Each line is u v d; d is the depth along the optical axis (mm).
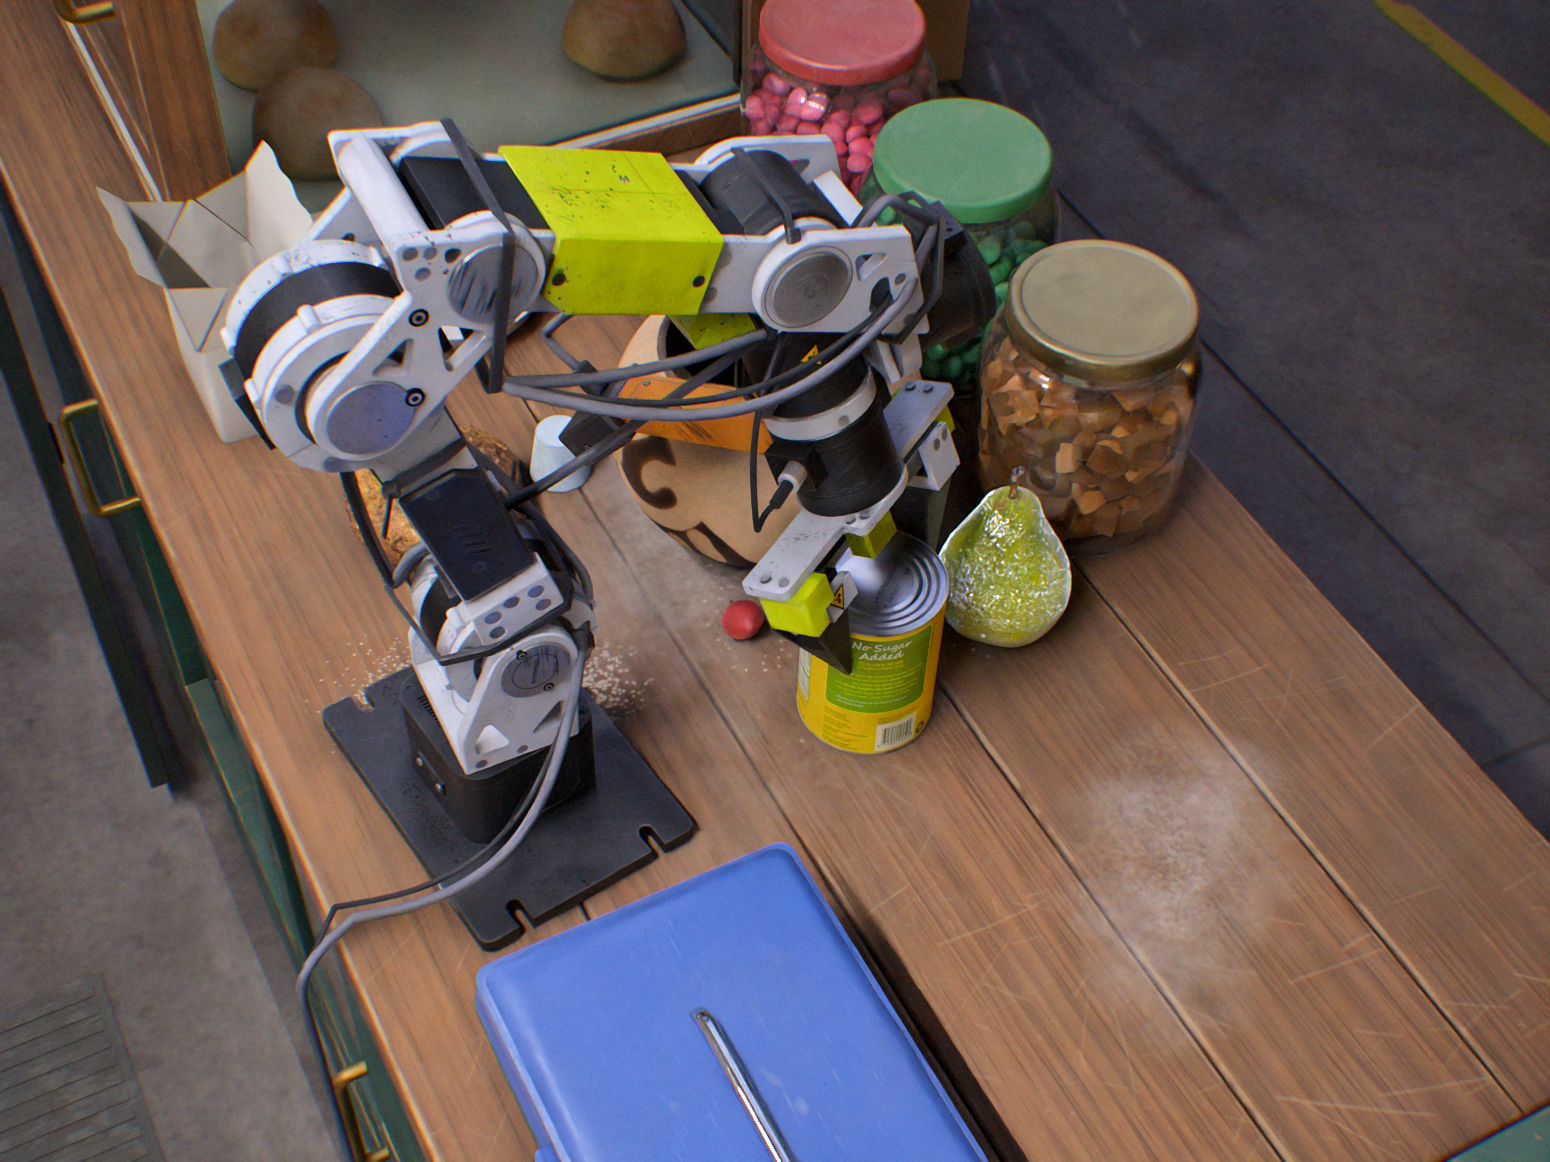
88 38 1409
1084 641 1154
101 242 1359
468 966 1004
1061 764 1096
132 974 2014
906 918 1030
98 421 1751
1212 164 2937
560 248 791
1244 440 2561
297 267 798
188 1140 1900
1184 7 3203
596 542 1193
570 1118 863
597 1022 893
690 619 1156
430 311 775
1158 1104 966
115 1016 1981
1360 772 1099
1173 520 1219
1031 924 1029
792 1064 882
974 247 931
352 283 793
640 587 1179
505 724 981
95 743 2199
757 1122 856
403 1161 1170
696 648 1142
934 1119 867
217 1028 1978
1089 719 1117
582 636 969
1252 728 1116
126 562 2225
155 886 2082
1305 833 1071
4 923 2048
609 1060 881
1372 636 2353
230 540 1186
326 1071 1061
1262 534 1213
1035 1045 984
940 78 3041
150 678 2260
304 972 995
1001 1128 955
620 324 1320
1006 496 1099
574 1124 861
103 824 2130
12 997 1993
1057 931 1027
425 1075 964
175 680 2122
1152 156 2945
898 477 983
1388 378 2646
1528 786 2217
